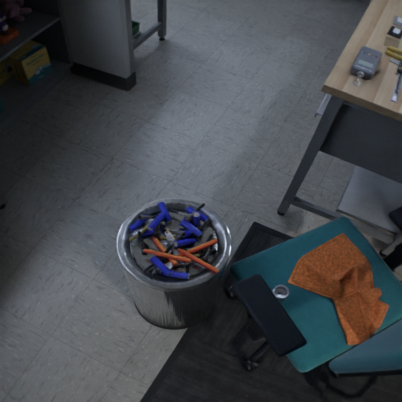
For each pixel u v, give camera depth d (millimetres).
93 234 1801
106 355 1515
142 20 2717
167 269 1079
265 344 1491
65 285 1662
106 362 1499
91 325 1577
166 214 1188
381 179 1843
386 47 1291
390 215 1229
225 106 2278
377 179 1841
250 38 2659
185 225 1158
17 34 1855
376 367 782
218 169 2034
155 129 2155
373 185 1821
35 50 2042
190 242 1142
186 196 1938
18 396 1392
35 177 1948
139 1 2863
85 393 1425
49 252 1739
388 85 1175
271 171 2047
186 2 2881
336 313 1231
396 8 1461
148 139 2115
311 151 1458
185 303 1231
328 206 1952
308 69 2513
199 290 1146
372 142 1342
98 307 1621
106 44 2048
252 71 2462
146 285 1102
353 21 2898
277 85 2405
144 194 1931
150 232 1161
